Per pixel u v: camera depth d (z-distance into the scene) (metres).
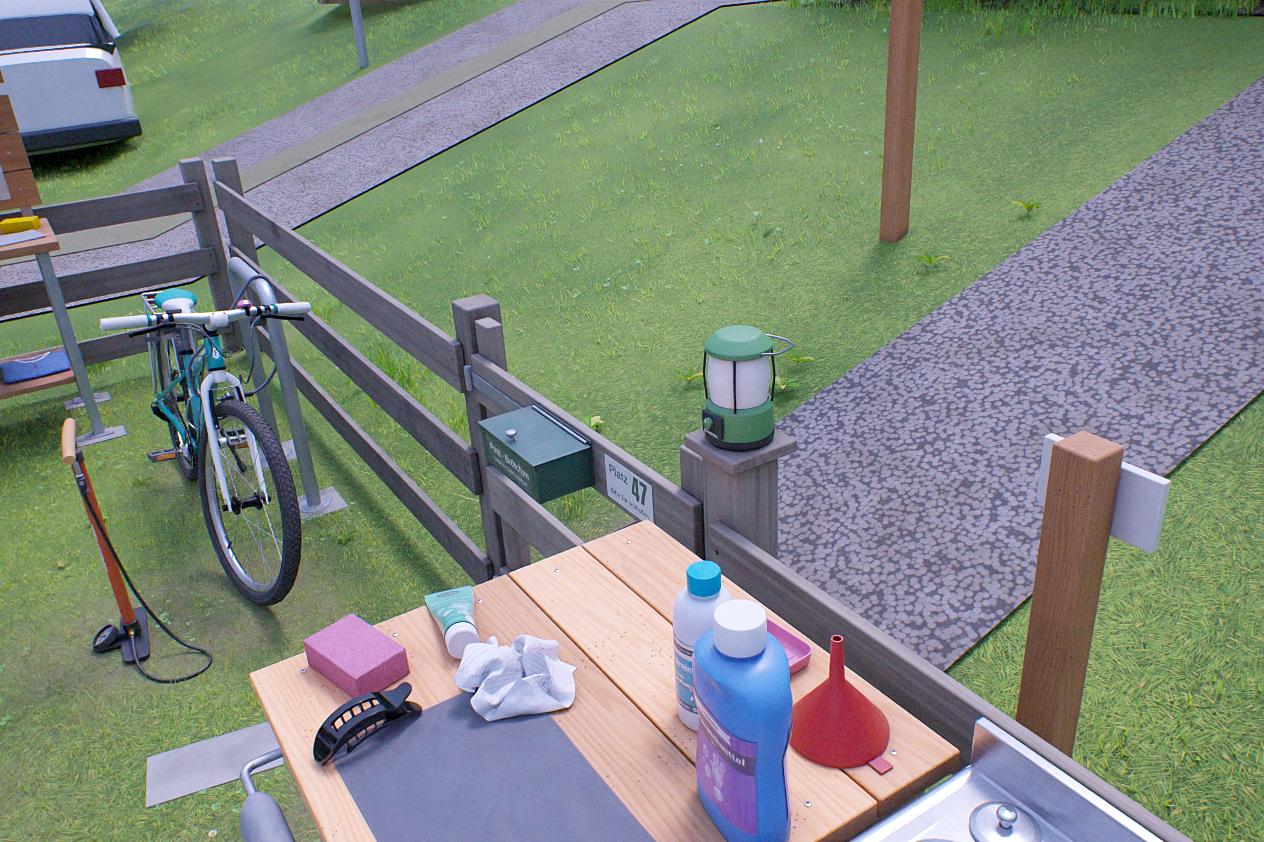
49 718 2.539
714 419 1.552
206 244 4.636
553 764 1.118
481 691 1.178
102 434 4.067
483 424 2.066
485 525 2.668
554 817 1.050
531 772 1.110
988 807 1.017
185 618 2.895
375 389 3.135
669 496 1.745
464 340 2.414
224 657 2.707
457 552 2.875
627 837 1.021
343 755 1.151
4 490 3.692
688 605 1.090
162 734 2.461
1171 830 1.038
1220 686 1.960
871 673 1.373
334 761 1.143
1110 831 0.938
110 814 2.237
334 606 2.905
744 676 0.917
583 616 1.362
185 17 18.096
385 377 3.042
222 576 3.083
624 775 1.098
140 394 4.452
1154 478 1.596
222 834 2.166
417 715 1.203
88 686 2.644
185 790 2.283
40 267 4.163
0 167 3.955
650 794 1.072
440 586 2.964
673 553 1.488
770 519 1.646
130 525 3.402
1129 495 1.637
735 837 0.989
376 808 1.076
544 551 2.327
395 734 1.177
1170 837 1.030
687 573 1.089
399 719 1.170
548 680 1.216
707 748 1.001
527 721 1.182
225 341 4.845
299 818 2.194
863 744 1.091
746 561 1.566
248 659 2.706
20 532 3.393
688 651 1.101
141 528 3.379
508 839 1.028
